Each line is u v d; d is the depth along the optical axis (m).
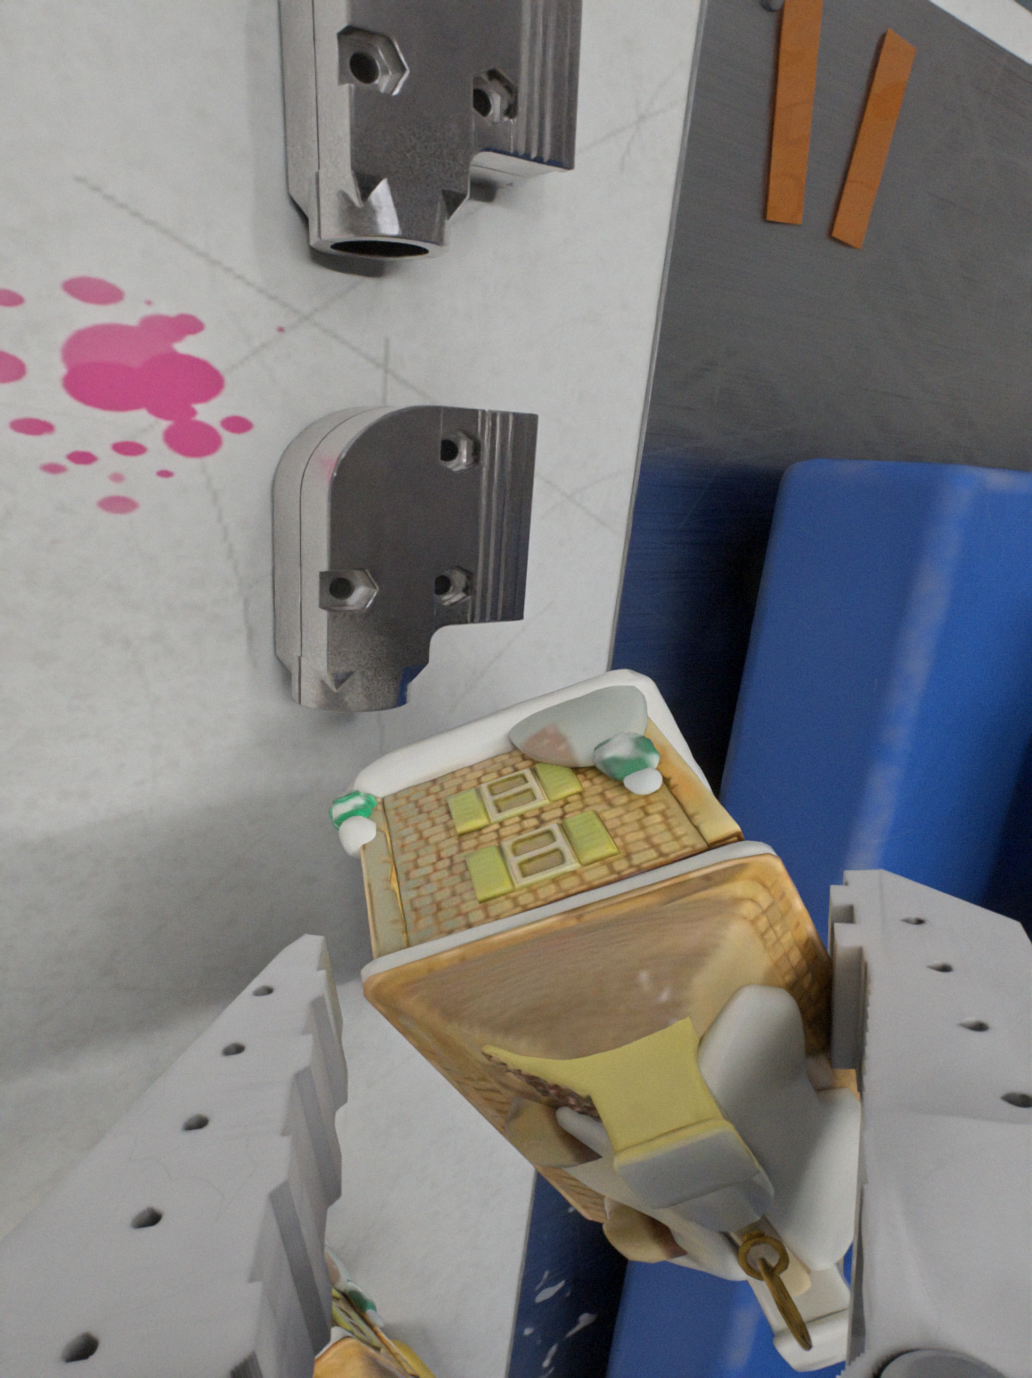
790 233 0.194
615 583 0.200
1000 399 0.261
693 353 0.189
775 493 0.218
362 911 0.189
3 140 0.115
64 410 0.128
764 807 0.213
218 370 0.138
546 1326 0.283
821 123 0.189
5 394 0.124
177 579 0.145
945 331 0.236
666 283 0.180
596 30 0.156
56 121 0.117
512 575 0.160
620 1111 0.076
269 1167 0.069
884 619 0.185
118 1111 0.171
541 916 0.093
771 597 0.203
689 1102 0.075
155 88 0.122
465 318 0.159
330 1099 0.095
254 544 0.150
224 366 0.139
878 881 0.108
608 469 0.188
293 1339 0.068
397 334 0.153
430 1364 0.256
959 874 0.226
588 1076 0.080
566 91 0.137
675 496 0.200
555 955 0.087
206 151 0.128
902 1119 0.056
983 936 0.094
